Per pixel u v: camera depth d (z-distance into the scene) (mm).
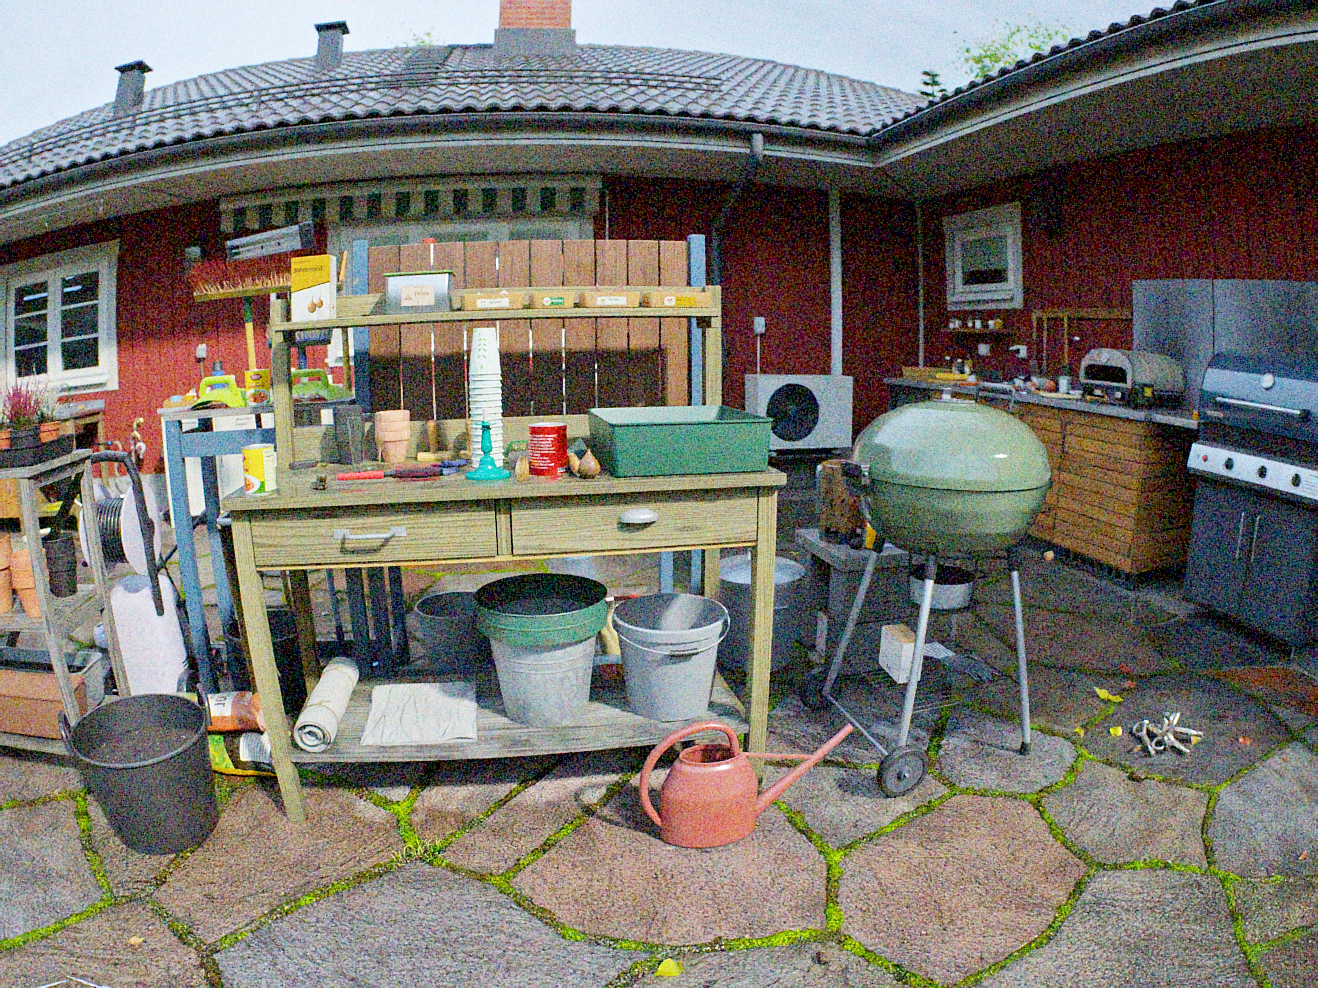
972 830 1591
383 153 4287
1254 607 2307
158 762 1359
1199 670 2234
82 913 1093
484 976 1196
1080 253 4035
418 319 1797
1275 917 919
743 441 1691
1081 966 1046
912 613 2560
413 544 1593
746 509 1726
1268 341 2621
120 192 3977
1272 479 2171
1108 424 3252
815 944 1276
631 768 1999
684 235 5564
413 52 7897
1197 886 1153
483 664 2327
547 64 6556
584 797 1856
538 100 4309
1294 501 2105
